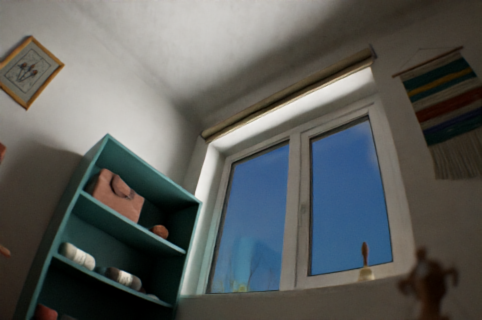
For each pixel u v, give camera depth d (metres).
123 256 1.422
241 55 1.789
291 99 1.643
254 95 1.988
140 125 1.824
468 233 0.656
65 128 1.382
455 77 0.943
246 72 1.888
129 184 1.560
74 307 1.102
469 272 0.594
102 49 1.724
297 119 1.757
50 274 1.071
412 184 0.885
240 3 1.509
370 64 1.382
